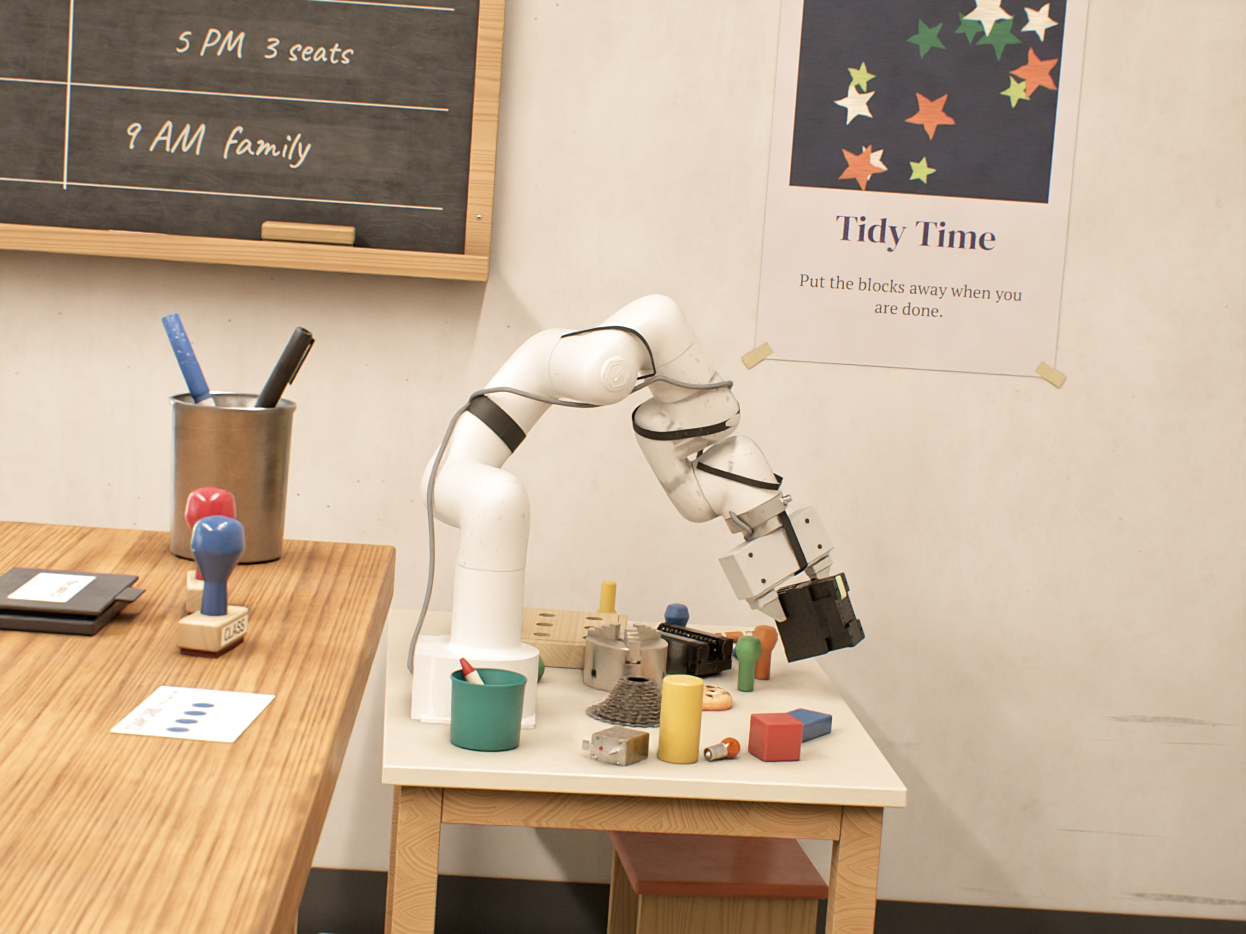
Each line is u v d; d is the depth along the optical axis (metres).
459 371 3.563
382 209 3.510
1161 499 3.622
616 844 3.251
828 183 3.541
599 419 3.579
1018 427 3.600
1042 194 3.553
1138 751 3.673
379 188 3.506
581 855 3.667
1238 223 3.570
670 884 3.091
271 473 1.538
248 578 1.498
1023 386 3.592
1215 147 3.554
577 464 3.587
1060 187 3.553
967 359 3.583
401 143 3.498
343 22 3.473
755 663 3.150
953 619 3.637
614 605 3.430
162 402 3.555
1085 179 3.554
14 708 1.161
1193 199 3.563
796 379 3.580
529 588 3.610
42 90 3.472
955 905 3.693
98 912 0.890
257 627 1.367
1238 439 3.613
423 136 3.498
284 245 3.422
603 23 3.501
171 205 3.500
